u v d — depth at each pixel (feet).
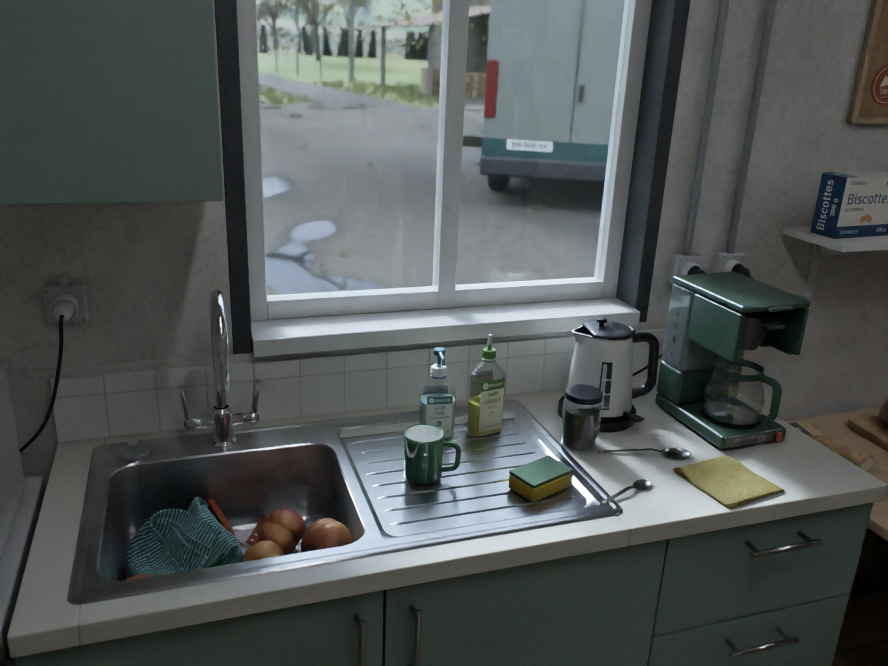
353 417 5.815
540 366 6.348
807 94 6.353
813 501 5.050
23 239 4.862
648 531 4.669
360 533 4.603
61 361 4.797
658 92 5.987
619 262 6.667
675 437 5.755
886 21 6.319
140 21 3.755
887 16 6.306
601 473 5.214
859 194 6.226
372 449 5.420
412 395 6.058
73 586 3.917
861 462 6.381
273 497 5.445
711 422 5.748
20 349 5.072
